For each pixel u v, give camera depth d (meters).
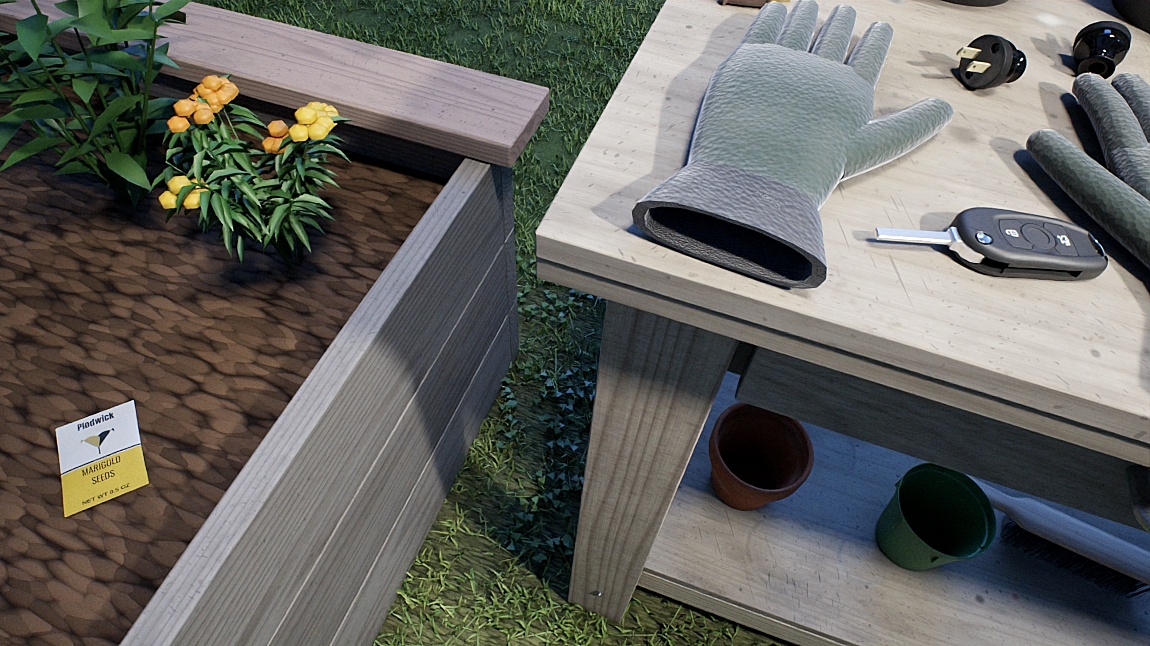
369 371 0.717
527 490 1.165
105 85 0.746
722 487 0.934
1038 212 0.361
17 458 0.680
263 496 0.591
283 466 0.610
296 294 0.830
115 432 0.701
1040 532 0.898
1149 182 0.341
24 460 0.679
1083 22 0.499
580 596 0.997
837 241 0.340
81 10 0.662
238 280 0.839
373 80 0.914
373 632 0.986
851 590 0.909
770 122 0.351
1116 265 0.339
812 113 0.357
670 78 0.422
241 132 1.017
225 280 0.838
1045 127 0.410
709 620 1.046
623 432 0.564
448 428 1.043
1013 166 0.385
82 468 0.673
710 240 0.331
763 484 0.992
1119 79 0.418
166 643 0.514
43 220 0.888
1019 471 0.421
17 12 0.993
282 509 0.625
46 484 0.665
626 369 0.490
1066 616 0.896
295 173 0.750
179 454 0.693
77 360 0.757
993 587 0.917
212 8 1.016
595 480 0.658
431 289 0.813
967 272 0.331
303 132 0.660
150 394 0.735
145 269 0.843
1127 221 0.332
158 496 0.664
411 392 0.850
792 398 0.447
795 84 0.369
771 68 0.379
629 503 0.672
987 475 0.436
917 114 0.371
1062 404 0.296
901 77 0.436
